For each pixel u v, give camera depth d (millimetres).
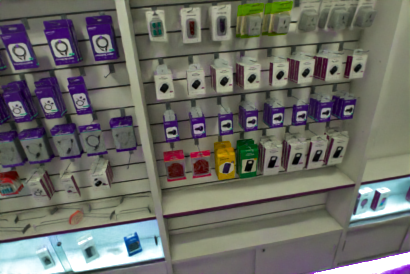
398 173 1571
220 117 1261
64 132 1194
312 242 1720
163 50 1216
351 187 1563
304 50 1320
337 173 1625
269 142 1396
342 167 1624
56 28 984
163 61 1239
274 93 1406
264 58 1308
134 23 1144
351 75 1257
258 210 1793
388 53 1173
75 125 1243
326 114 1350
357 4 1206
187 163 1526
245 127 1315
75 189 1325
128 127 1235
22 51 1005
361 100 1384
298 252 1746
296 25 1161
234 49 1265
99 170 1311
